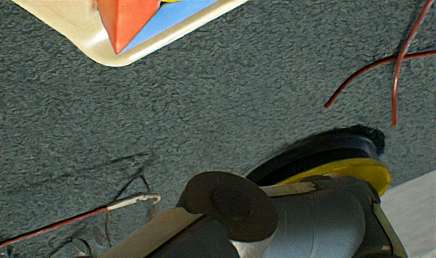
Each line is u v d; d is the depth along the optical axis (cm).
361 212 16.9
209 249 14.5
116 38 36.6
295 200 16.2
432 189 94.2
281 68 49.8
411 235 104.7
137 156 53.1
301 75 51.2
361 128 59.4
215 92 49.8
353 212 16.7
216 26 44.5
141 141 51.8
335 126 58.0
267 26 45.9
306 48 48.9
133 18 35.6
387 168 60.6
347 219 16.5
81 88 45.4
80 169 52.3
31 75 43.1
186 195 15.3
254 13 44.6
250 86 50.4
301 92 52.8
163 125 51.0
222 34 45.3
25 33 40.4
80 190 54.4
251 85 50.4
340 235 16.4
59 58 42.7
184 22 40.0
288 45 48.1
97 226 59.3
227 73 48.5
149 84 47.0
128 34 36.5
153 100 48.5
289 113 54.5
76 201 55.5
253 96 51.5
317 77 51.9
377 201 19.5
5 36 40.1
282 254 15.8
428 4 47.2
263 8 44.5
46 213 55.5
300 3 45.1
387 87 55.7
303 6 45.4
